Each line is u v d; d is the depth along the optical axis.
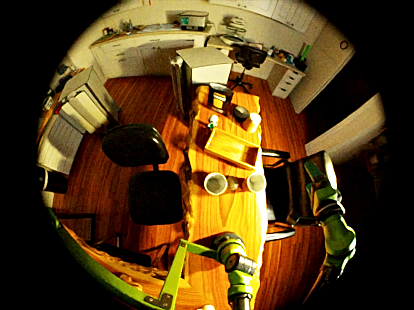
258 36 1.533
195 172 0.634
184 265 0.439
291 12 0.798
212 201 0.588
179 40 1.312
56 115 0.713
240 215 0.576
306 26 0.904
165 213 0.789
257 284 0.416
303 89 1.833
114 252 0.575
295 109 2.105
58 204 0.837
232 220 0.561
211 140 0.708
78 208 0.939
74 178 1.068
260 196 0.627
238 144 0.722
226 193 0.613
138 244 0.975
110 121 1.178
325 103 2.659
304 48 1.473
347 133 0.987
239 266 0.275
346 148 1.173
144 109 1.646
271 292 0.852
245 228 0.551
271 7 0.828
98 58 1.307
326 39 0.984
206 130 0.742
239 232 0.539
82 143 1.280
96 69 1.445
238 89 2.084
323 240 1.183
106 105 1.111
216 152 0.638
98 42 1.013
